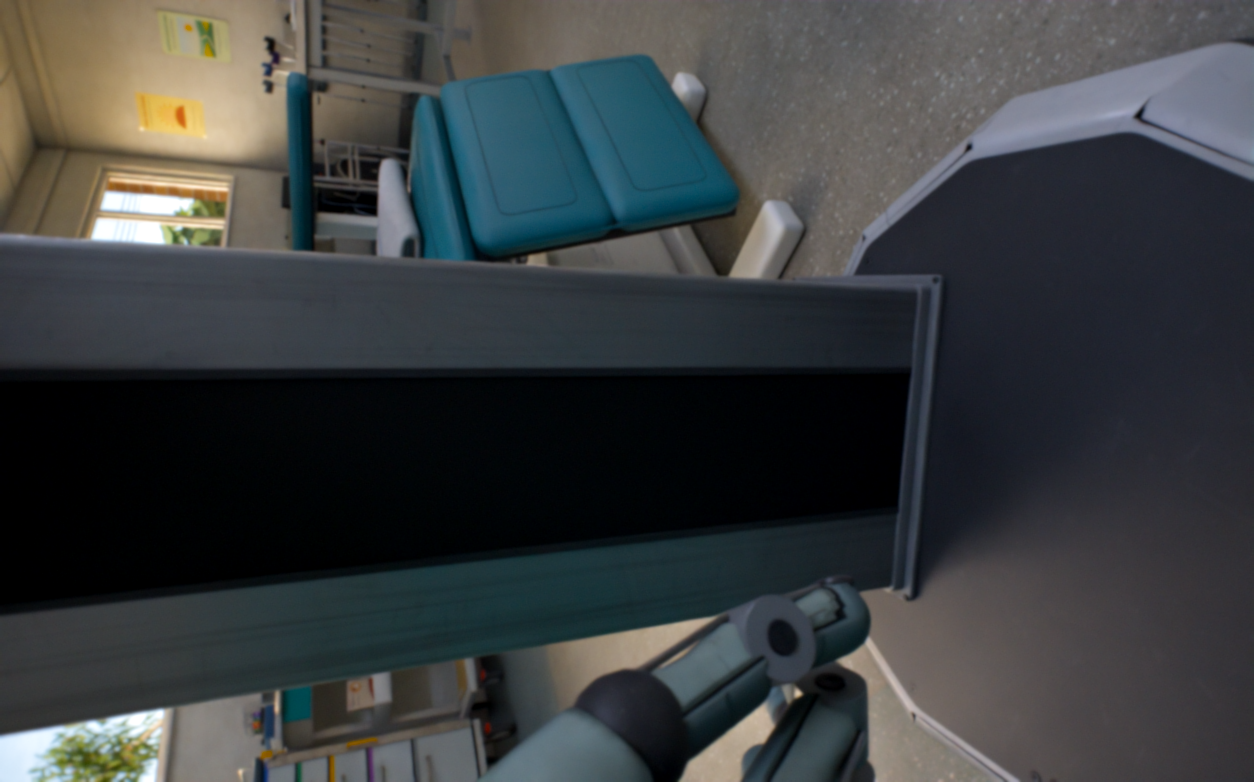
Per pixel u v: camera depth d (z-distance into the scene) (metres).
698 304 0.512
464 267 0.442
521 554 0.480
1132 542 0.459
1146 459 0.451
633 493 0.510
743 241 1.330
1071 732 0.498
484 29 3.334
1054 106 0.539
